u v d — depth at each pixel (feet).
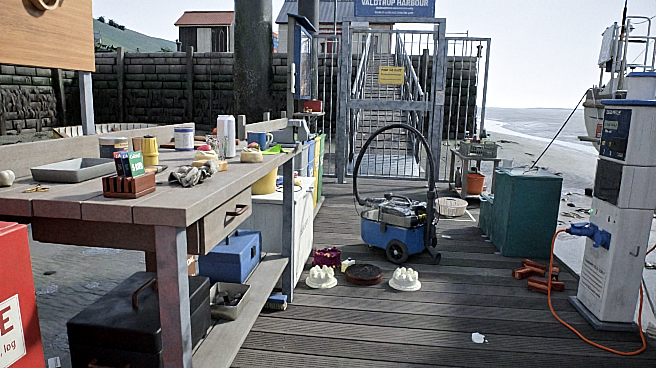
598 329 6.813
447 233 11.967
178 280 3.040
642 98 6.344
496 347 6.327
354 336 6.578
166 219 2.870
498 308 7.566
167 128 6.492
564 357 6.066
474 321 7.099
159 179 3.829
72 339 3.739
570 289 8.401
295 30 15.097
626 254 6.633
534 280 8.268
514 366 5.853
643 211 6.480
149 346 3.651
